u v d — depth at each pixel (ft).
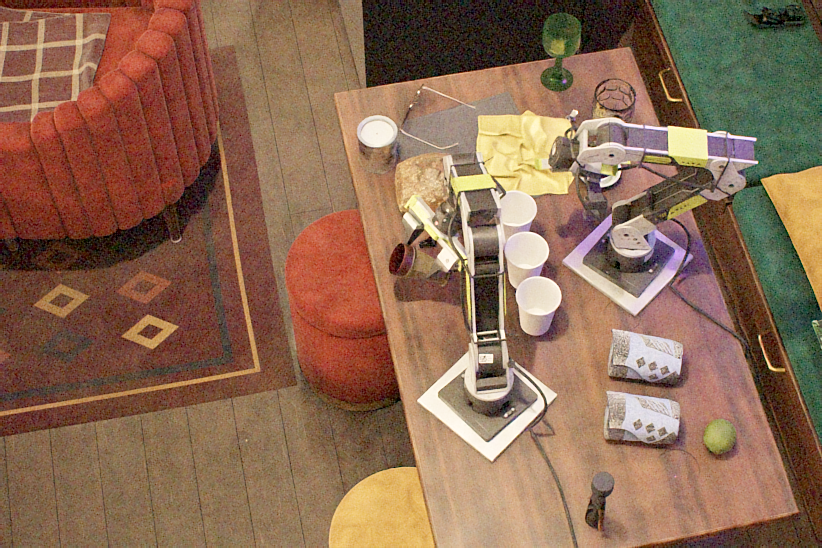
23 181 11.717
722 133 9.123
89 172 11.688
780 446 12.182
